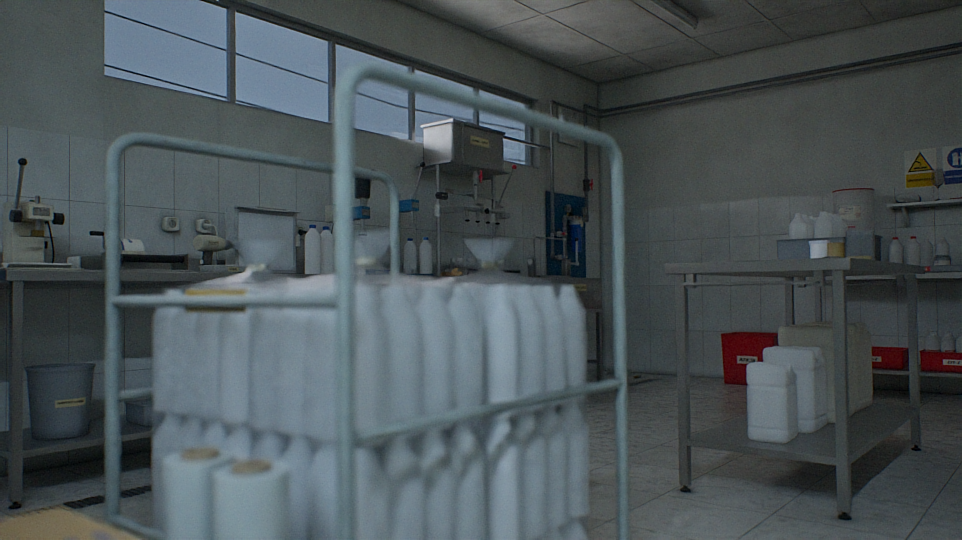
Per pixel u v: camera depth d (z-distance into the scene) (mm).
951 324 5228
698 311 6417
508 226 5928
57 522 976
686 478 2765
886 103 5508
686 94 6413
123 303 1489
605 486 2865
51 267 2895
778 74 6011
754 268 2585
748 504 2604
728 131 6269
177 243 3768
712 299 6339
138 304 1451
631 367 6820
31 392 2895
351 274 1063
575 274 6651
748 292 6143
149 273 3022
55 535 924
